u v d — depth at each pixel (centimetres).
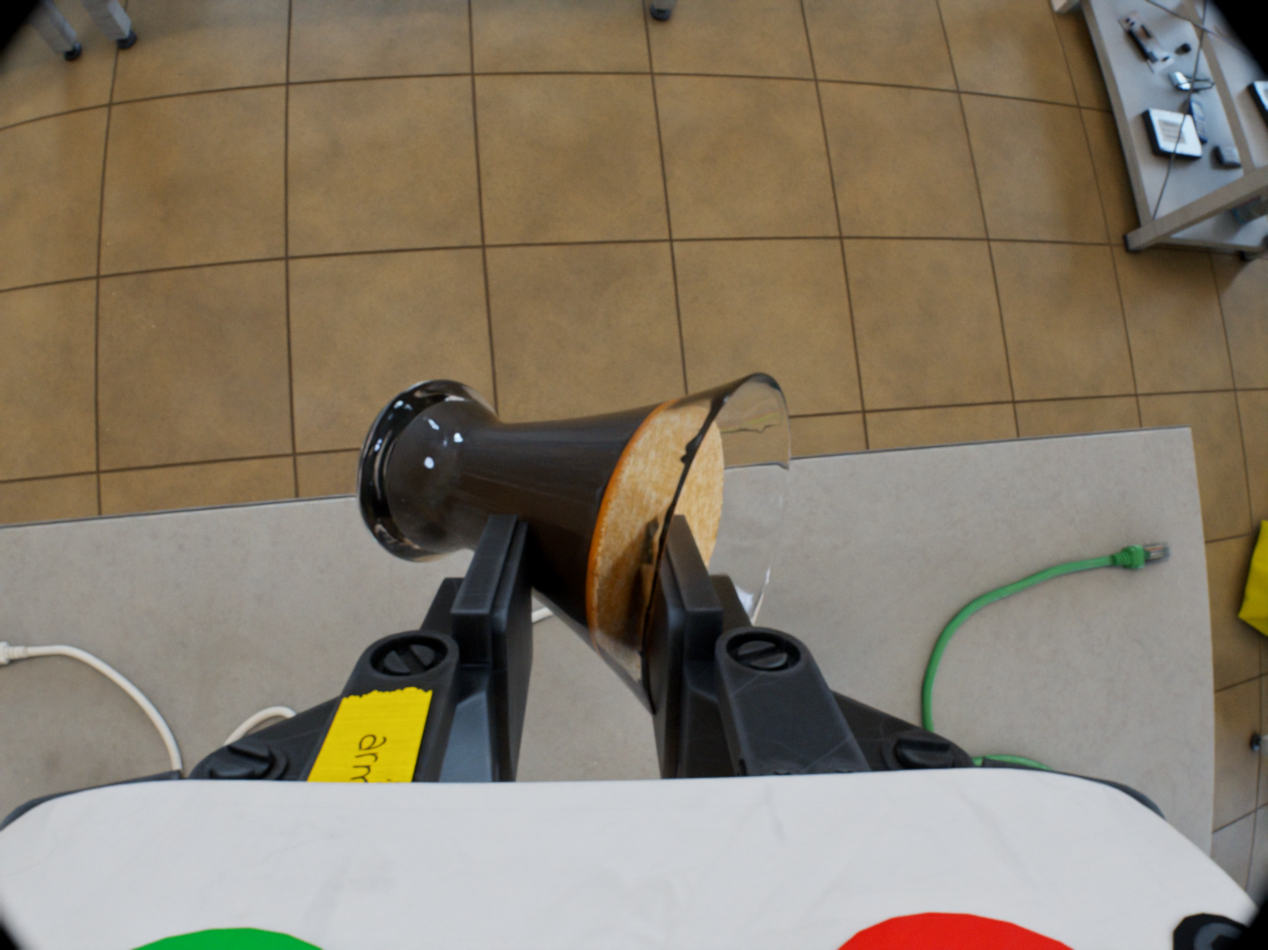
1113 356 129.3
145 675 28.8
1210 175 128.8
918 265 123.4
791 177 120.7
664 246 115.9
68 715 28.1
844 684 33.8
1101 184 132.4
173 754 28.4
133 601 28.9
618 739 31.9
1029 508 36.2
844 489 34.6
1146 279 132.4
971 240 126.0
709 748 8.4
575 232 113.7
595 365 112.6
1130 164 127.2
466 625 8.6
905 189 124.2
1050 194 129.8
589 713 31.8
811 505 34.2
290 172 107.0
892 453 35.1
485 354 109.9
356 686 7.3
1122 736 36.3
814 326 119.2
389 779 5.9
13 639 27.9
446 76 112.4
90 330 100.3
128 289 101.7
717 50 120.4
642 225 115.6
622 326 113.8
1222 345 134.9
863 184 122.9
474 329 109.9
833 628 33.9
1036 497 36.3
